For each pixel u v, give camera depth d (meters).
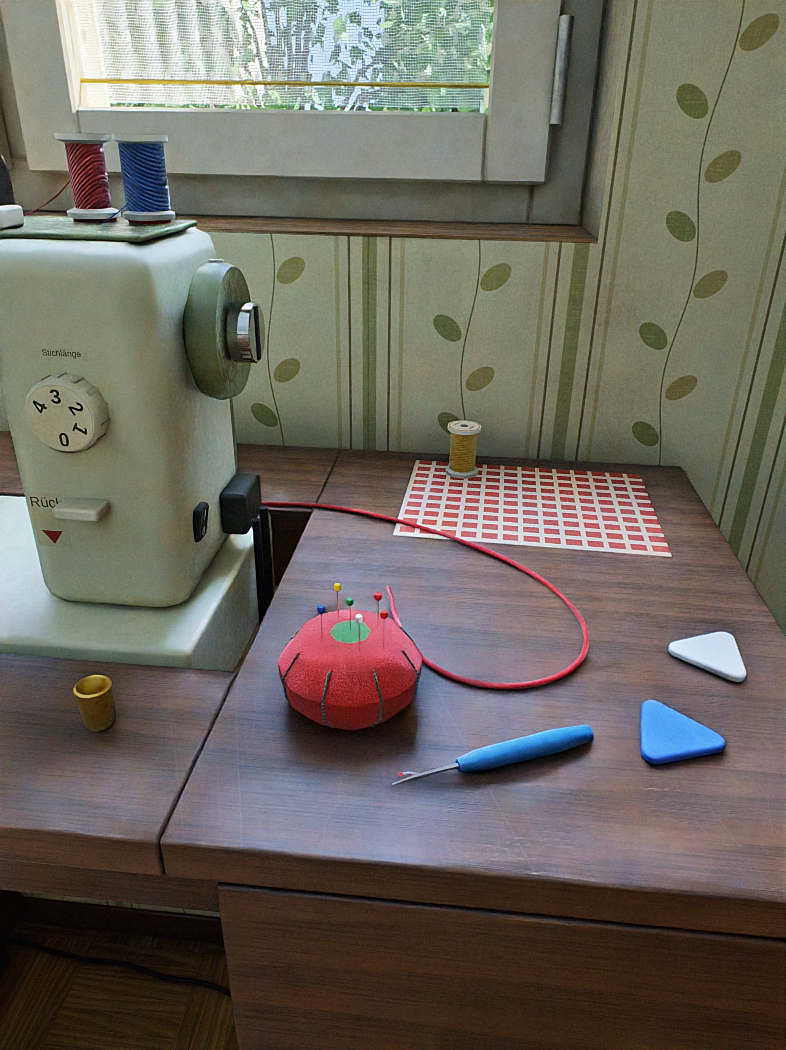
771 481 0.695
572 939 0.315
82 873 0.356
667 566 0.524
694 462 0.694
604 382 0.670
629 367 0.662
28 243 0.374
